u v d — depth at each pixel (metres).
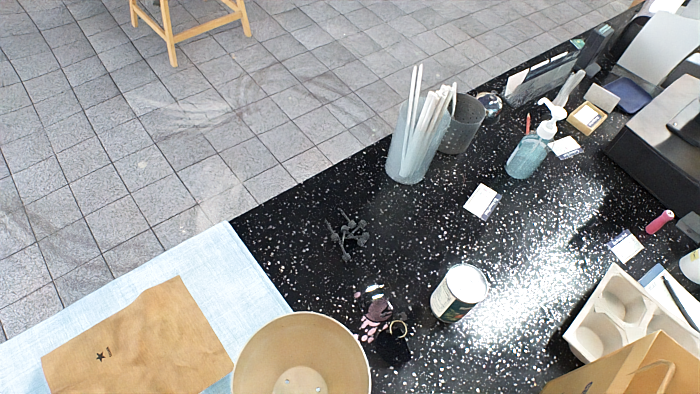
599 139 1.045
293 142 1.960
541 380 0.681
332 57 2.354
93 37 2.242
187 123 1.948
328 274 0.745
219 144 1.899
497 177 0.925
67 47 2.175
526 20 2.872
